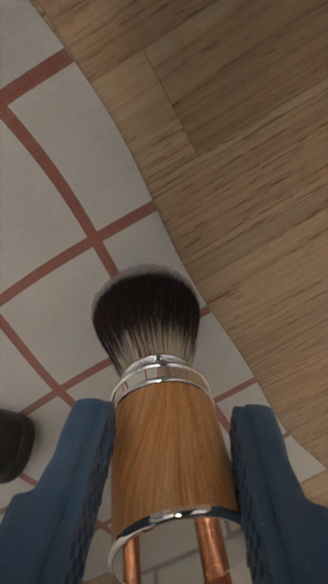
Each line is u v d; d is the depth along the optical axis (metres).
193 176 0.159
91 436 0.095
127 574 0.094
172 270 0.169
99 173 0.152
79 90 0.136
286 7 0.134
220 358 0.210
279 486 0.081
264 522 0.073
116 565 0.091
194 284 0.186
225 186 0.163
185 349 0.146
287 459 0.091
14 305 0.176
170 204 0.164
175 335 0.146
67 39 0.129
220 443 0.109
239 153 0.157
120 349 0.146
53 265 0.169
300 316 0.205
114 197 0.157
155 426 0.106
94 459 0.088
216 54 0.138
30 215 0.156
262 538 0.071
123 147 0.148
